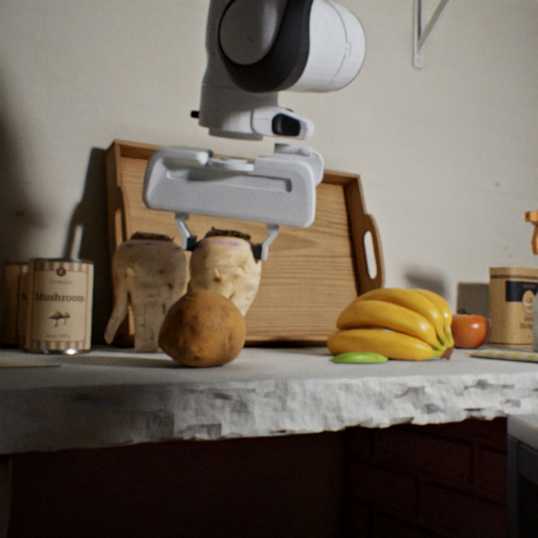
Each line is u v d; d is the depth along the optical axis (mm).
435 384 708
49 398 521
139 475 1130
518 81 1599
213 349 696
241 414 601
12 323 955
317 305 1231
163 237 936
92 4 1125
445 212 1475
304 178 842
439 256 1462
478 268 1514
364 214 1287
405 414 687
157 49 1176
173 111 1186
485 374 738
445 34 1495
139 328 938
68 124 1099
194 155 837
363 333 927
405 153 1428
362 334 926
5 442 507
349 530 1303
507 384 752
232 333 712
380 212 1391
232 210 857
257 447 1236
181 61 1197
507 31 1588
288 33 670
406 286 1416
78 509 1081
